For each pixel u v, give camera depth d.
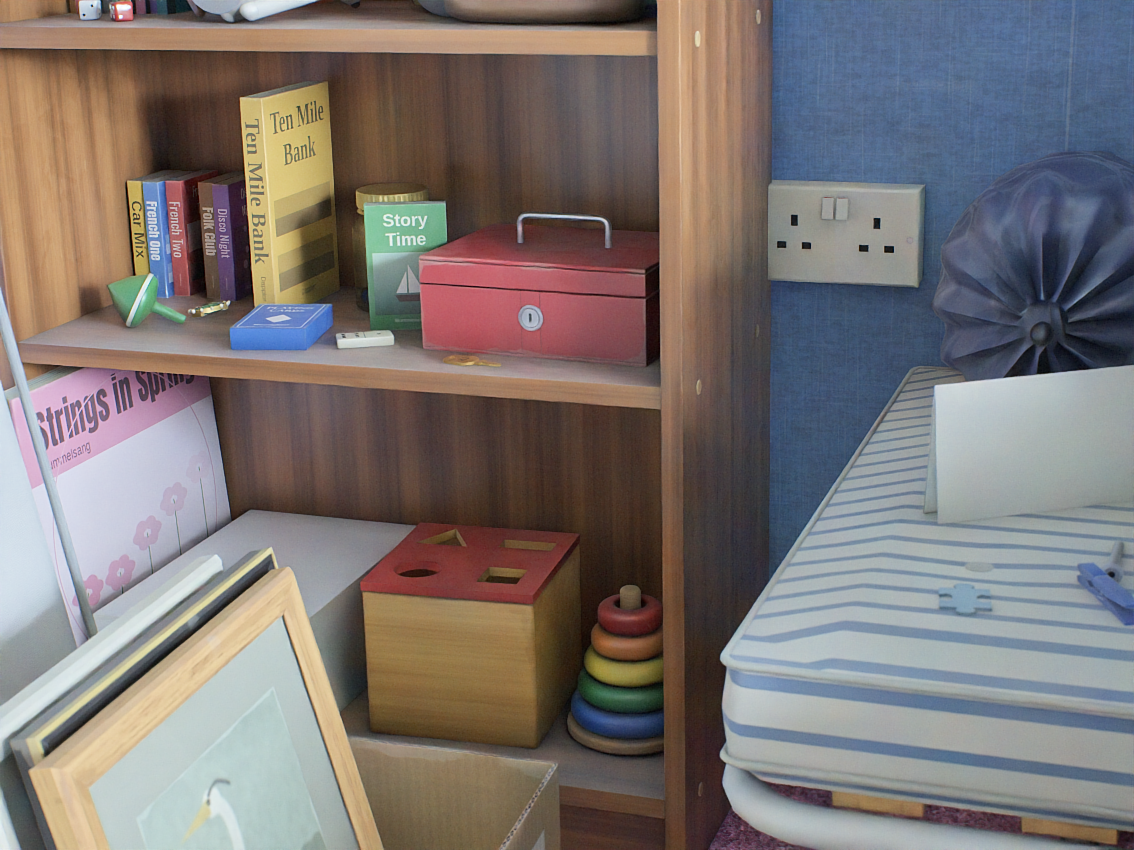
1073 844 1.038
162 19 1.602
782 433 1.771
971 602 1.115
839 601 1.133
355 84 1.782
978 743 1.036
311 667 1.269
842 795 1.080
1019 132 1.625
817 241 1.675
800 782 1.083
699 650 1.564
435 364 1.551
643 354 1.525
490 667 1.646
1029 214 1.382
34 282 1.673
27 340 1.661
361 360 1.569
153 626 1.196
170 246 1.809
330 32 1.478
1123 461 1.279
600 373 1.513
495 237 1.644
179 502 1.860
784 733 1.073
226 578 1.250
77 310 1.739
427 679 1.665
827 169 1.688
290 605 1.259
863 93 1.659
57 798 1.000
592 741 1.646
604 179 1.728
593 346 1.539
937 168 1.656
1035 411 1.256
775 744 1.077
